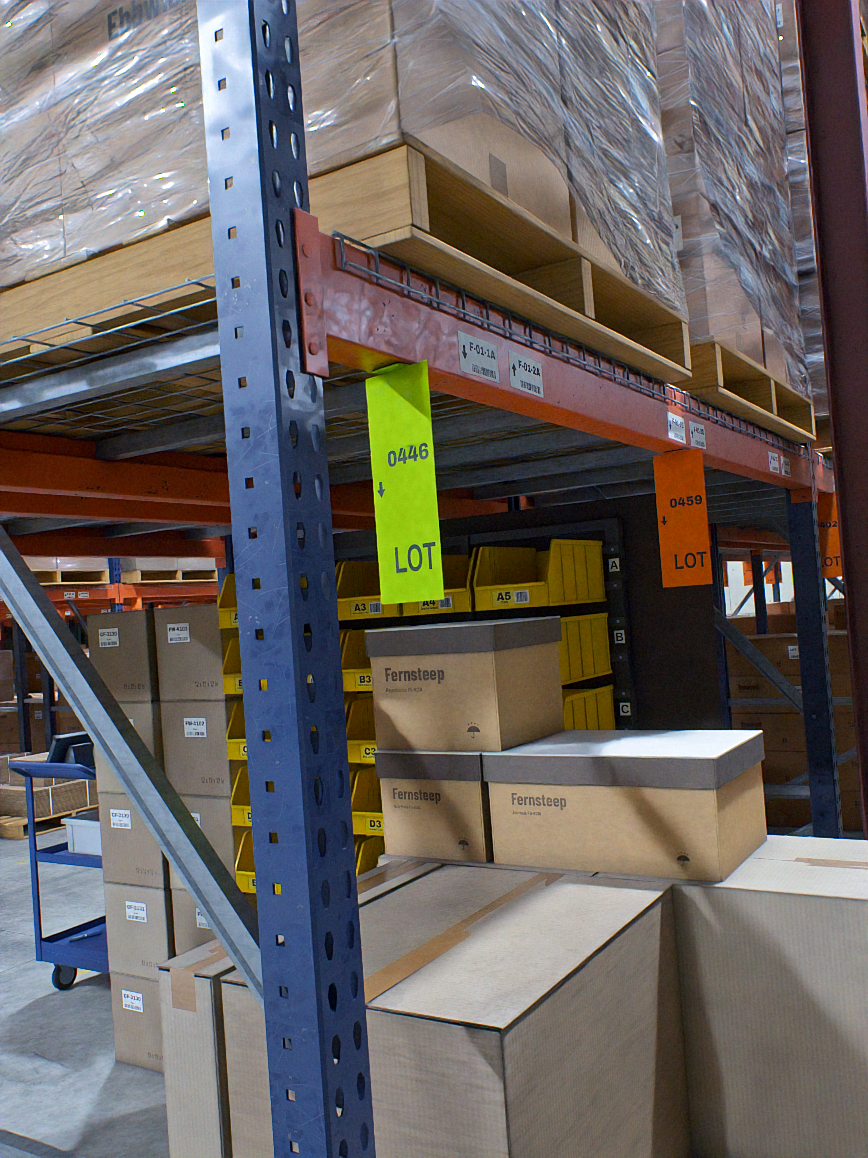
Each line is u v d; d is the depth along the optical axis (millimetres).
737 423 2432
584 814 1796
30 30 1504
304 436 1018
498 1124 1160
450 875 1831
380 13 1166
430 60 1226
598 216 1660
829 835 3112
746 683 5933
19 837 7659
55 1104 3298
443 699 1960
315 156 1219
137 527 3797
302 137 1052
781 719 5830
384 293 1156
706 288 2176
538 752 1852
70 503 2467
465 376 1304
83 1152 2980
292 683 984
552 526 2966
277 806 997
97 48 1422
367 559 3357
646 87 1925
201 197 1321
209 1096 1405
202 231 1300
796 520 3221
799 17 3052
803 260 3322
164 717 3460
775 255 2783
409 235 1130
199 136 1321
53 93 1479
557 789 1823
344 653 2912
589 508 2933
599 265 1607
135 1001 3533
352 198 1173
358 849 2933
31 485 1971
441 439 2193
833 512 3327
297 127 1046
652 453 2728
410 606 2767
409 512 1200
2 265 1548
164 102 1354
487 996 1251
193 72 1324
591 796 1788
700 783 1678
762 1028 1615
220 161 1022
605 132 1719
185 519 2790
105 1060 3610
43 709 9557
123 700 3539
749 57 2689
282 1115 1000
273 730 998
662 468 2122
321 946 981
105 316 1401
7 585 1269
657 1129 1544
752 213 2581
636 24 1905
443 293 1271
